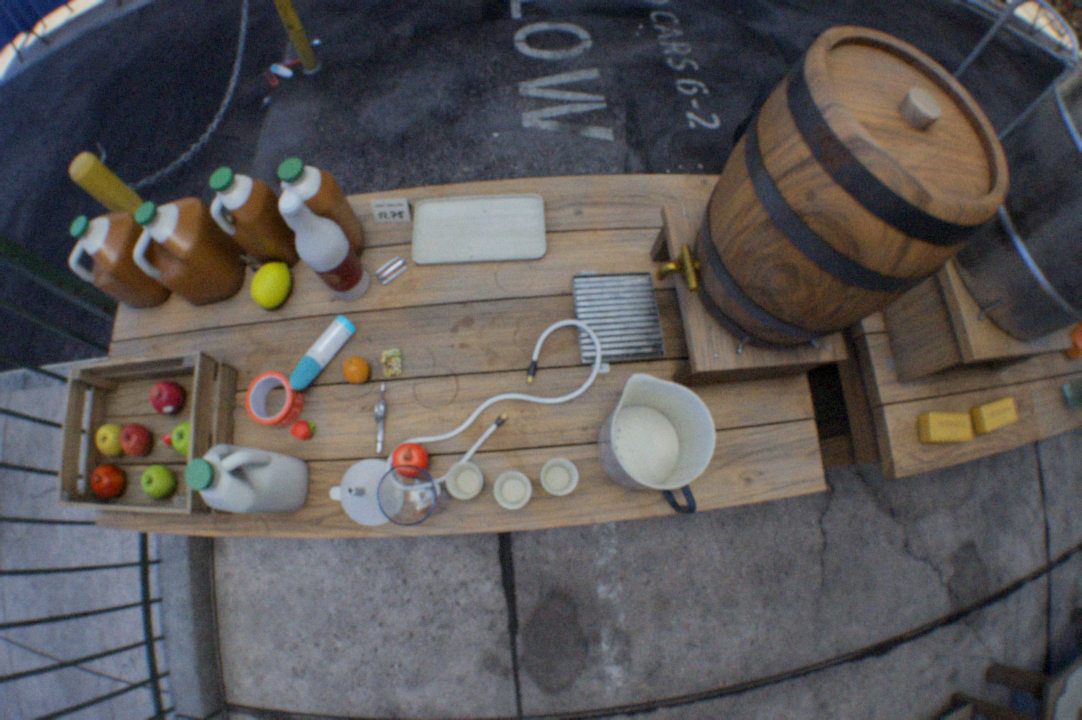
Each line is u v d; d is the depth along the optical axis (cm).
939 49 235.3
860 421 82.0
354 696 133.0
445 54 208.1
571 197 93.2
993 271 52.4
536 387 82.5
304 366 78.4
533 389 82.4
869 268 40.4
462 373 83.2
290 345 84.1
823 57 34.1
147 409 79.3
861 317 50.4
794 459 79.4
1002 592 139.3
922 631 137.3
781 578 145.1
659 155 190.9
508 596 144.3
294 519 75.6
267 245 79.1
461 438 80.0
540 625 141.4
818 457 79.5
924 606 140.1
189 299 82.3
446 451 79.3
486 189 93.6
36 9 196.9
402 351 84.0
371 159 189.0
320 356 80.9
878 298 44.9
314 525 75.4
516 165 188.0
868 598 142.1
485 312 86.2
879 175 32.5
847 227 38.2
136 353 83.3
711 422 64.5
